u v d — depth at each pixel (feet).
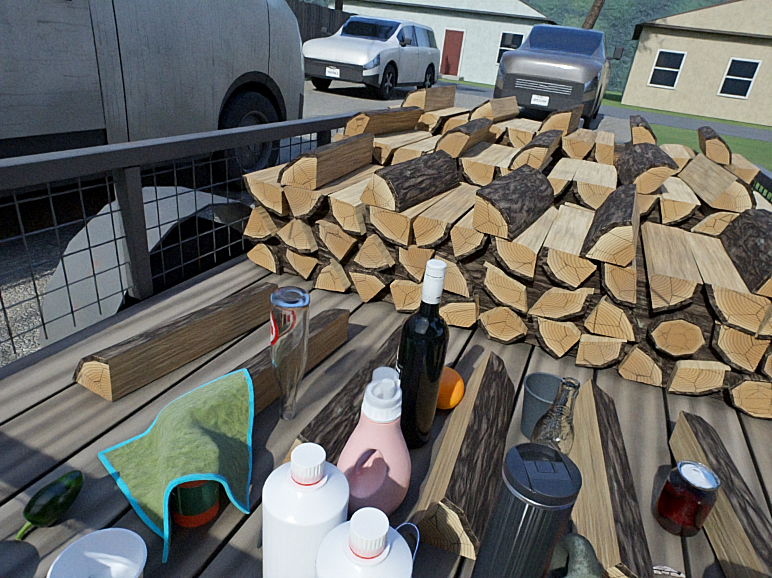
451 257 3.806
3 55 6.713
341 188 4.164
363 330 3.789
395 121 5.668
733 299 3.168
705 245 3.948
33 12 6.908
